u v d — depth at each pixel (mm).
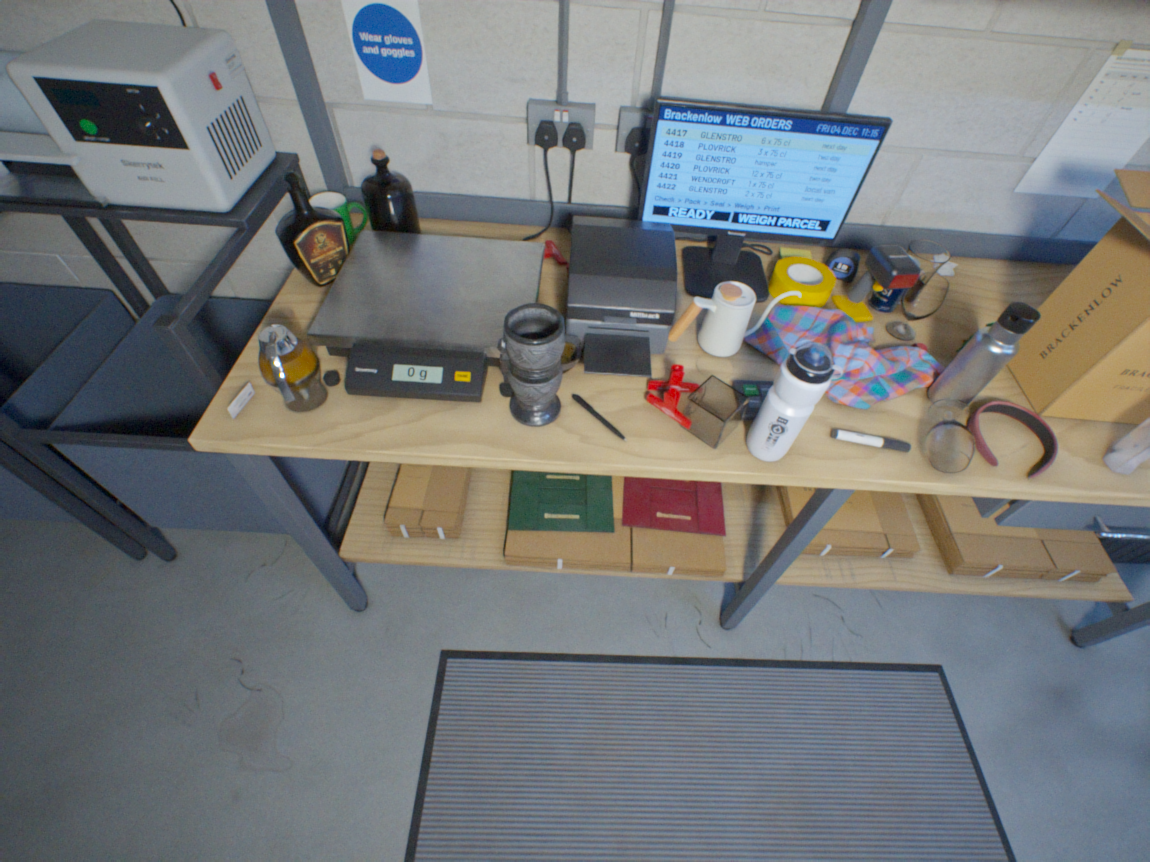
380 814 1301
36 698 1408
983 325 1199
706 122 997
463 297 1032
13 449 1281
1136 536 978
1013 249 1354
